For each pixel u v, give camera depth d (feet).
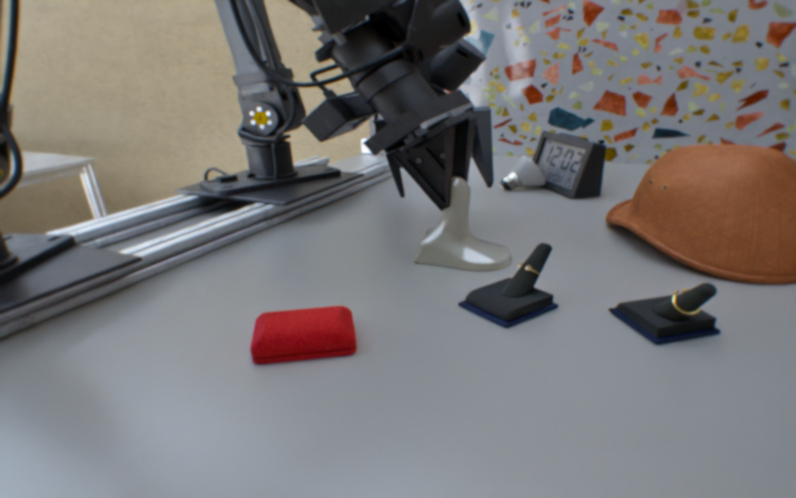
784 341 1.399
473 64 2.184
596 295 1.672
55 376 1.313
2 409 1.196
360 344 1.426
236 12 1.634
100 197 6.922
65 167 6.447
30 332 1.520
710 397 1.188
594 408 1.160
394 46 1.721
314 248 2.106
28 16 6.855
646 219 1.967
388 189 2.938
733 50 2.980
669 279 1.773
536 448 1.049
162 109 6.553
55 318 1.597
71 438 1.102
